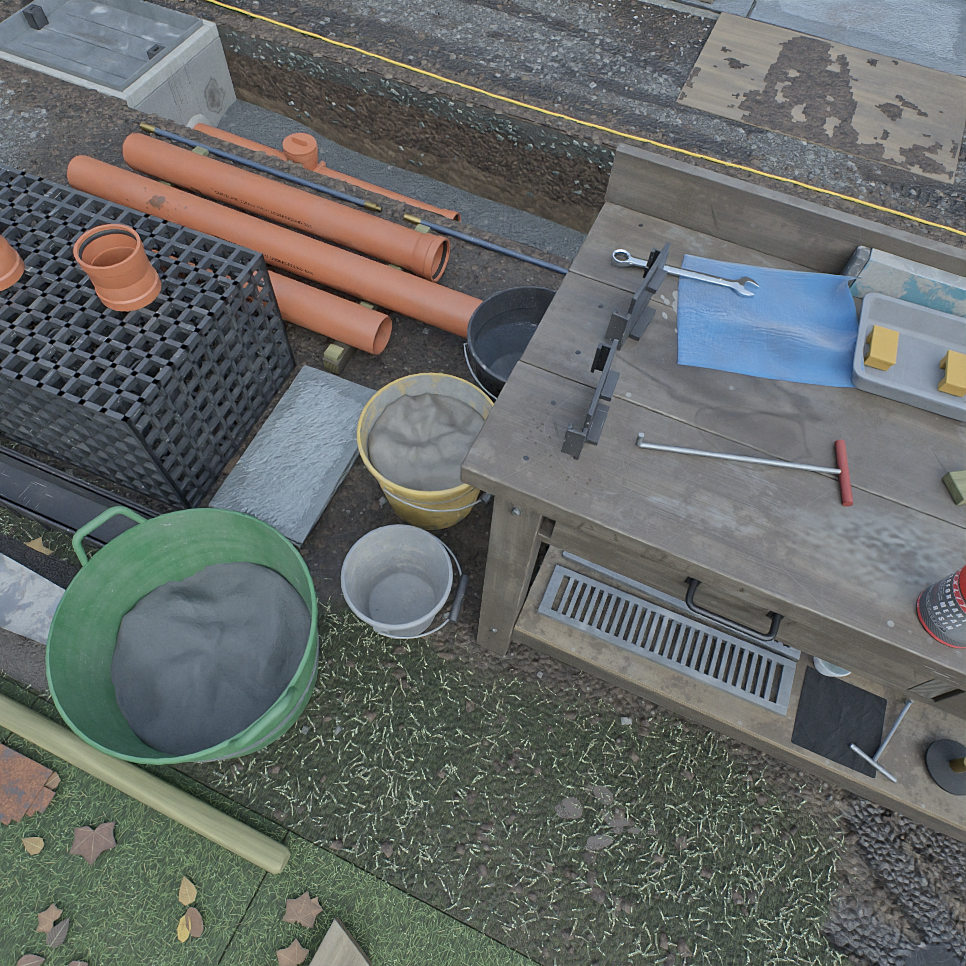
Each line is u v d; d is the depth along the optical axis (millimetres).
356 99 2712
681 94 2595
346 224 1991
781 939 1302
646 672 1342
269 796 1391
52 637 1203
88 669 1285
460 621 1582
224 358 1686
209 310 1542
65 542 1637
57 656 1206
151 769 1409
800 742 1289
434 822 1380
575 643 1364
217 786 1396
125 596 1380
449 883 1330
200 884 1316
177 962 1254
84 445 1589
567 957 1281
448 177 2827
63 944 1260
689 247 1059
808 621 803
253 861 1298
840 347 949
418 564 1583
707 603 949
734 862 1364
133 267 1399
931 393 935
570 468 859
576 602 1405
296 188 2062
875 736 1300
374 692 1498
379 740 1451
